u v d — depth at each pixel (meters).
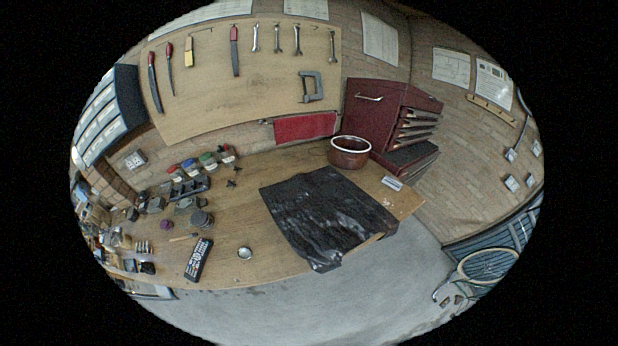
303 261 0.257
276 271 0.230
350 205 0.387
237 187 0.462
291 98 0.473
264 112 0.478
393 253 0.848
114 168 0.202
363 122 0.546
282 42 0.233
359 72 0.476
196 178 0.465
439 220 0.837
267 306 0.452
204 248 0.241
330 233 0.310
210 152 0.493
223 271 0.208
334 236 0.301
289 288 0.644
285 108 0.502
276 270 0.233
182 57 0.121
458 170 0.611
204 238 0.269
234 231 0.319
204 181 0.483
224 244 0.280
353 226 0.332
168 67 0.117
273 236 0.316
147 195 0.371
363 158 0.477
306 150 0.660
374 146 0.560
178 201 0.353
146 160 0.332
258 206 0.397
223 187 0.461
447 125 0.568
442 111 0.543
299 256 0.269
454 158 0.620
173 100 0.248
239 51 0.215
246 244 0.289
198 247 0.240
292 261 0.257
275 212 0.377
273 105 0.469
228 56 0.216
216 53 0.182
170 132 0.330
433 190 0.882
